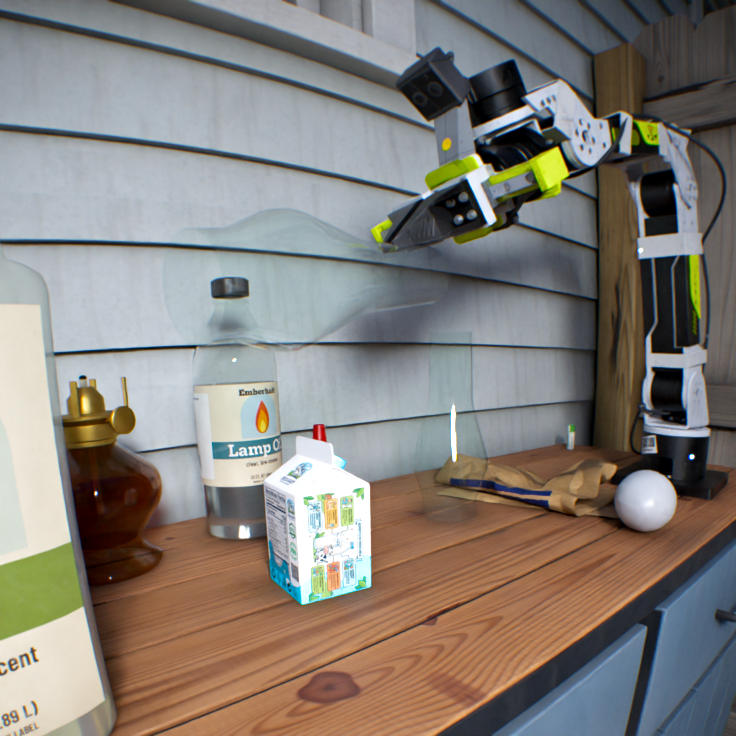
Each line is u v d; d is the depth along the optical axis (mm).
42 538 201
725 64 832
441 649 323
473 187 351
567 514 590
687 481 667
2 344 176
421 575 437
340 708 269
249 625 360
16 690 197
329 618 368
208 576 446
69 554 213
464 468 727
